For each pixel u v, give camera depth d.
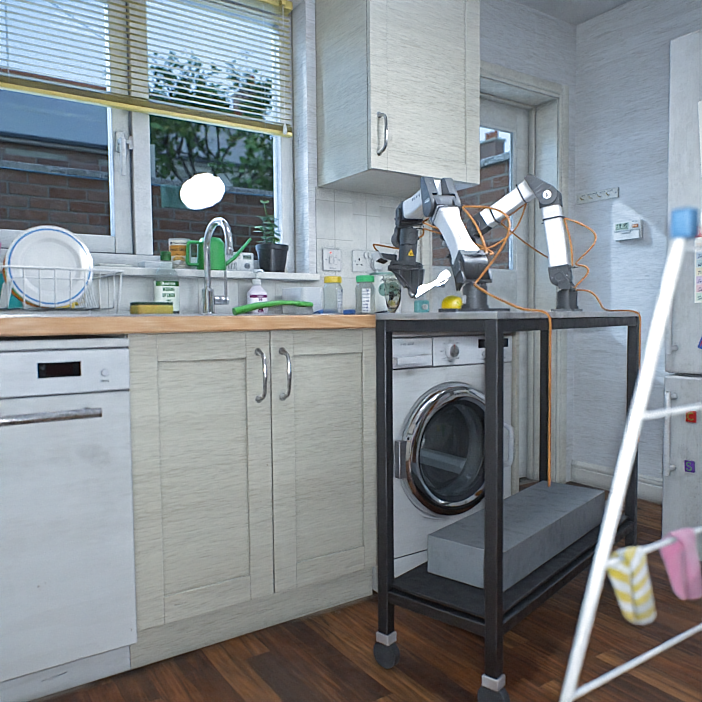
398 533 2.036
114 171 2.167
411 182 2.398
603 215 3.204
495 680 1.396
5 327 1.341
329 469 1.867
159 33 2.152
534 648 1.700
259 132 2.389
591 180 3.253
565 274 2.019
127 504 1.513
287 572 1.792
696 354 2.167
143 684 1.551
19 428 1.377
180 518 1.620
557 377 3.304
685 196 2.177
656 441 3.016
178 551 1.620
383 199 2.639
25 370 1.376
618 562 0.849
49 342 1.406
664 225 2.943
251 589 1.731
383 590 1.596
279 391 1.756
